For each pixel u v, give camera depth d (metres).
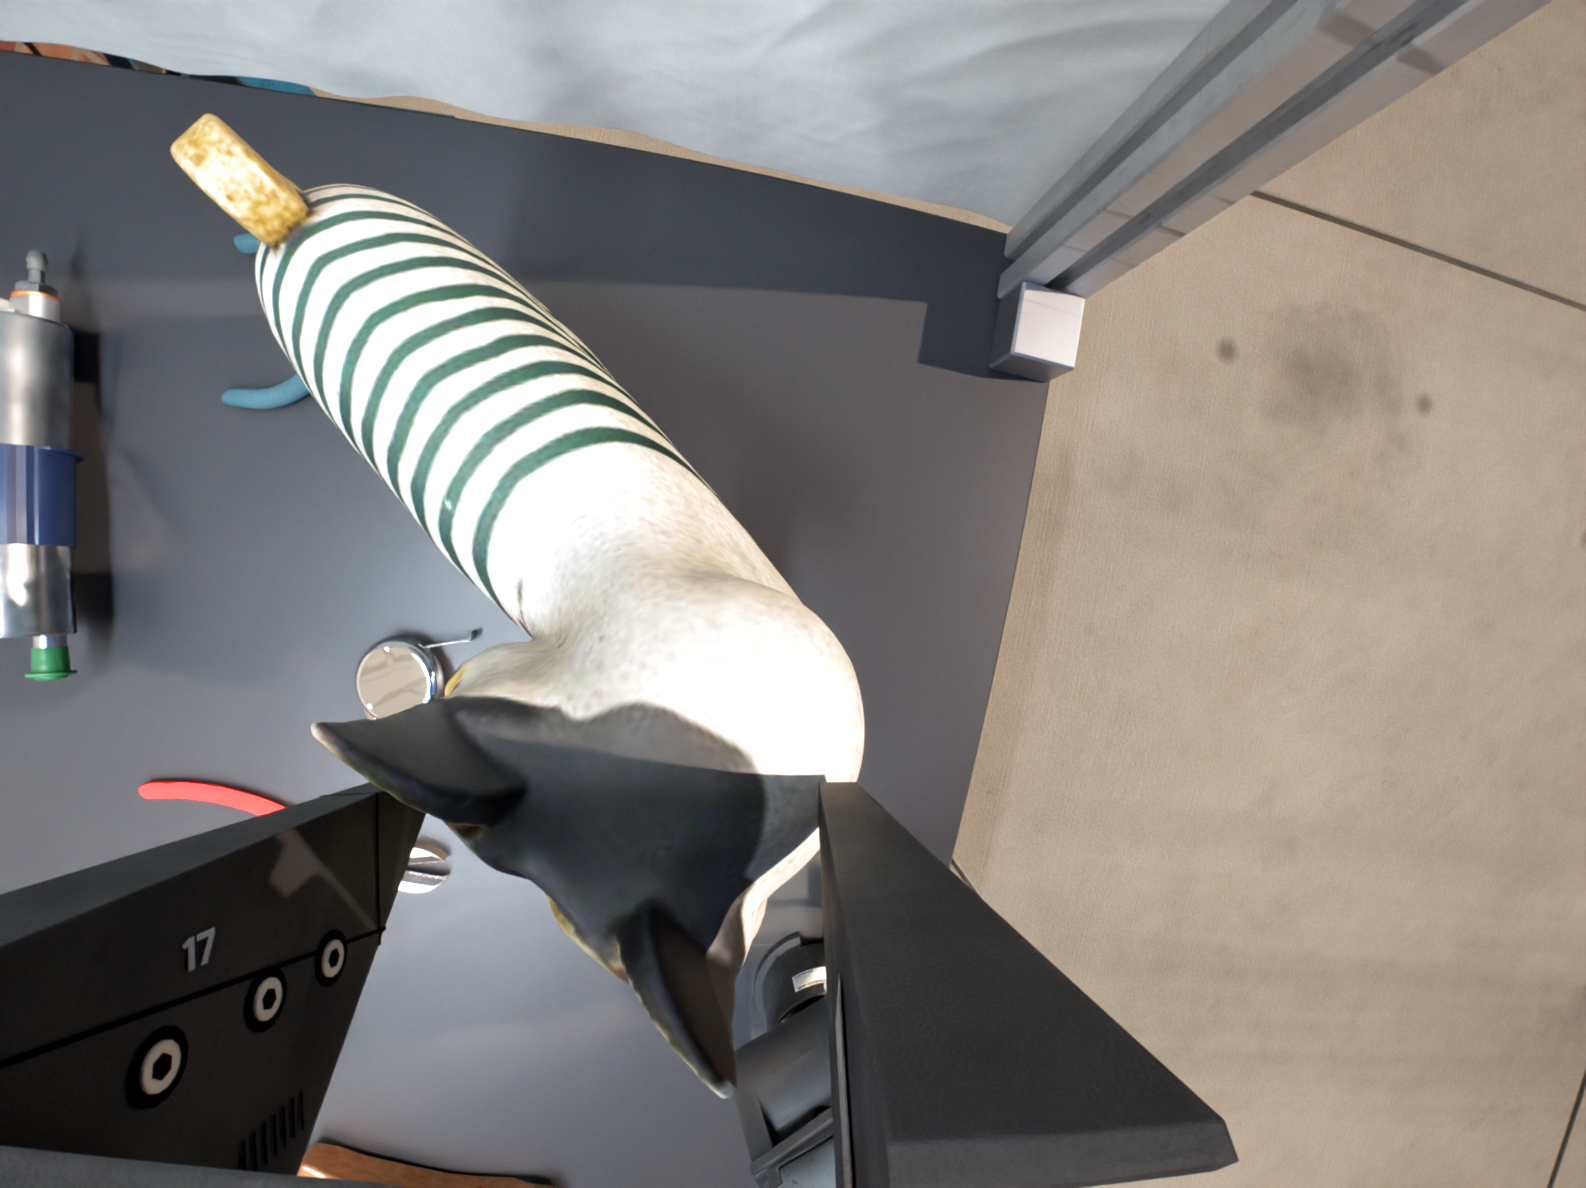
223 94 0.360
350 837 0.111
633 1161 0.414
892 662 0.410
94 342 0.361
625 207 0.384
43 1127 0.057
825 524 0.403
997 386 0.407
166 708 0.375
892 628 0.409
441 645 0.388
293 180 0.366
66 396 0.341
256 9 0.297
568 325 0.385
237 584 0.376
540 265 0.382
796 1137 0.256
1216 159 0.244
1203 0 0.215
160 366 0.365
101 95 0.353
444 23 0.297
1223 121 0.211
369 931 0.114
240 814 0.382
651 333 0.389
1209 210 0.263
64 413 0.339
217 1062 0.078
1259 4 0.191
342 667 0.384
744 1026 0.415
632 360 0.389
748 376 0.395
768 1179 0.253
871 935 0.064
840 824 0.103
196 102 0.358
